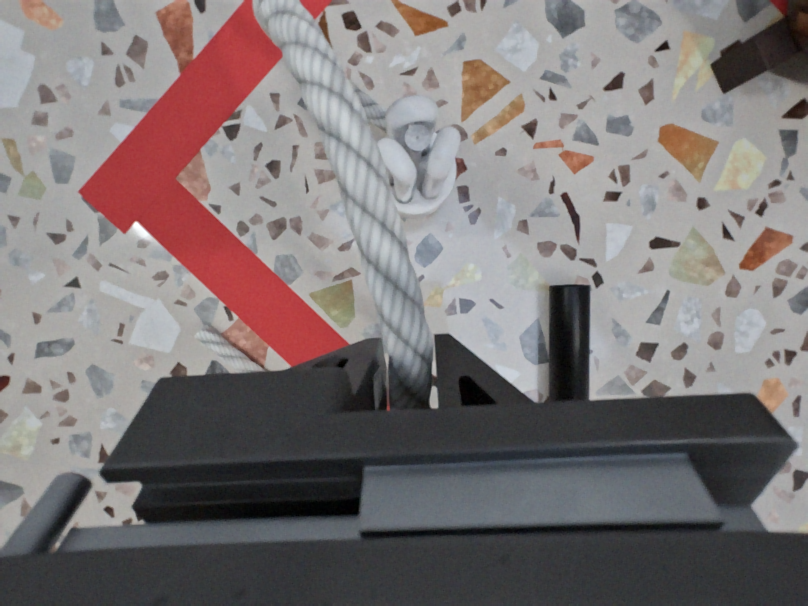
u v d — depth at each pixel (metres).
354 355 0.096
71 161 0.272
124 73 0.267
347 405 0.065
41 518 0.056
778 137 0.273
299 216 0.276
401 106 0.153
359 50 0.266
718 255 0.280
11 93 0.268
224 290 0.280
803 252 0.280
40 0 0.263
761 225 0.278
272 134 0.271
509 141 0.272
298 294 0.281
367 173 0.090
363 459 0.054
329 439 0.056
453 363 0.101
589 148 0.273
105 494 0.294
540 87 0.269
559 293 0.262
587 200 0.276
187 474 0.056
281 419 0.059
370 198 0.090
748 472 0.054
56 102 0.268
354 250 0.278
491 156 0.273
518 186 0.275
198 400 0.063
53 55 0.266
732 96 0.270
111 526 0.058
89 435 0.290
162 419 0.061
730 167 0.274
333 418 0.058
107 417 0.289
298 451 0.055
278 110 0.269
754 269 0.281
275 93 0.268
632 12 0.265
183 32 0.265
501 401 0.090
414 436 0.055
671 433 0.052
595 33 0.266
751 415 0.053
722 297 0.283
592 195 0.276
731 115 0.271
